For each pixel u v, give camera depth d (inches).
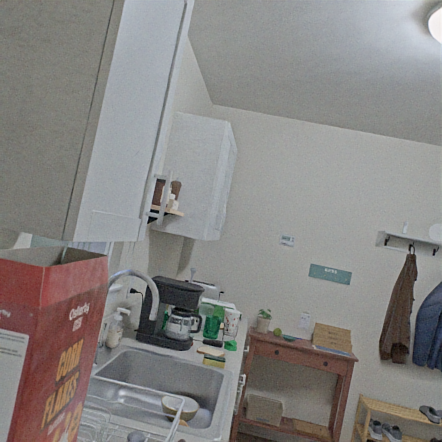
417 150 131.16
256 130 135.65
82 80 27.67
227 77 110.72
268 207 134.26
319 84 102.43
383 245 130.09
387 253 130.58
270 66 97.99
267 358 132.25
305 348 119.88
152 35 34.99
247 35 85.28
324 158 133.45
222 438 47.56
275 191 134.29
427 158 130.81
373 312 130.16
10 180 27.79
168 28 38.73
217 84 117.65
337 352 121.13
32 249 17.12
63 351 15.62
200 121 92.74
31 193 27.63
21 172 27.75
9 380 12.84
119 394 69.20
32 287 13.06
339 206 132.42
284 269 133.00
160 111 41.48
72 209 27.43
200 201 91.97
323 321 131.30
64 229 27.51
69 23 27.92
